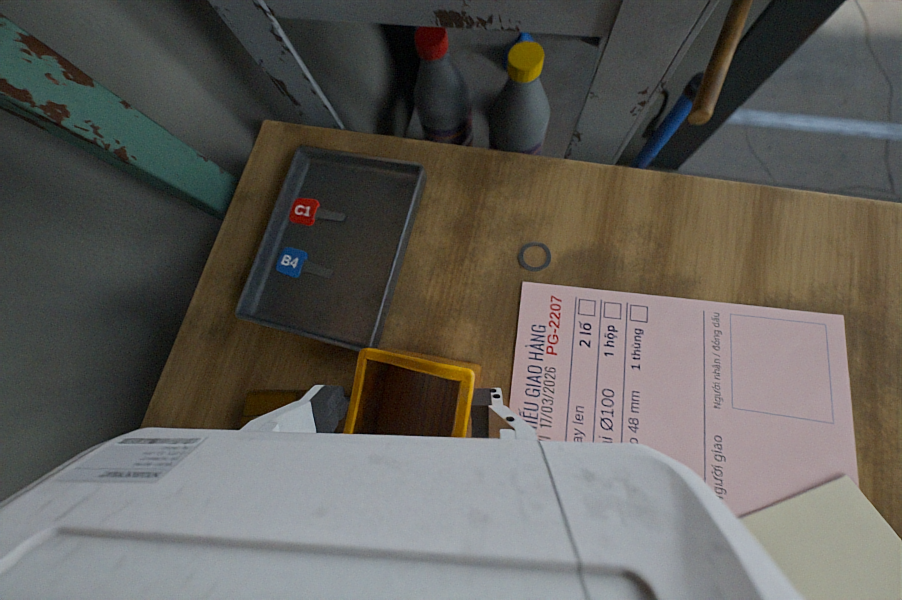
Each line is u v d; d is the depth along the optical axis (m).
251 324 0.252
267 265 0.254
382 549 0.067
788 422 0.188
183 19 0.331
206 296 0.263
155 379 0.385
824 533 0.171
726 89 0.724
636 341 0.209
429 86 0.398
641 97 0.225
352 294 0.241
